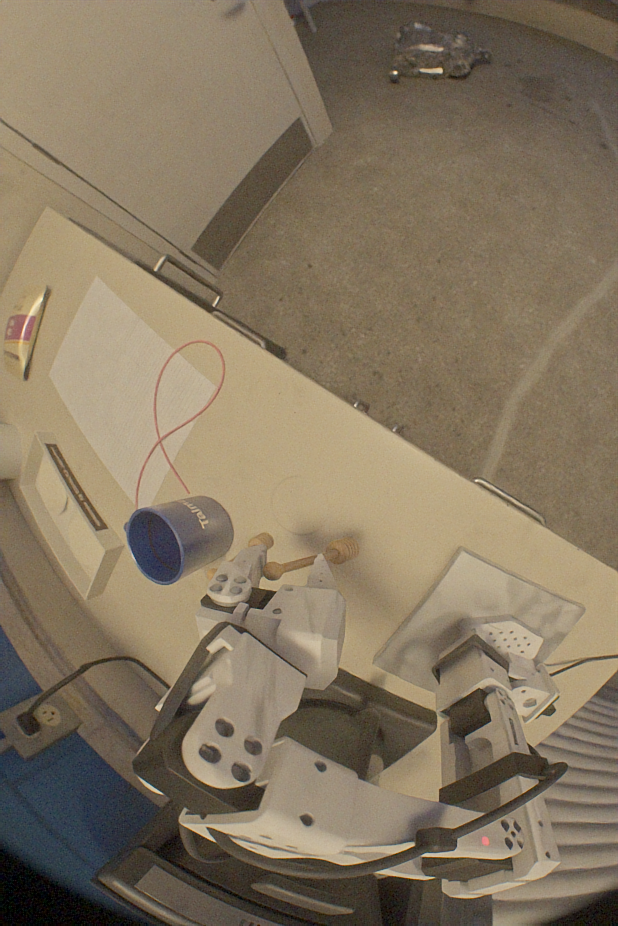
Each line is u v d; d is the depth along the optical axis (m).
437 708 0.164
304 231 1.427
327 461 0.336
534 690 0.175
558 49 1.258
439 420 1.184
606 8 0.792
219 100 0.891
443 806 0.051
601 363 1.057
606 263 1.089
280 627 0.112
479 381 1.169
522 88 1.281
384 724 0.243
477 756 0.112
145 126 0.748
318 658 0.107
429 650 0.268
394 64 1.342
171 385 0.395
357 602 0.307
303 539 0.330
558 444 1.064
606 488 0.988
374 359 1.271
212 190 1.159
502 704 0.134
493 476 1.109
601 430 1.026
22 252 0.613
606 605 0.239
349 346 1.301
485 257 1.222
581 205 1.141
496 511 0.290
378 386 1.254
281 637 0.109
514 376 1.139
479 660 0.184
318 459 0.339
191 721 0.057
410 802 0.051
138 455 0.395
